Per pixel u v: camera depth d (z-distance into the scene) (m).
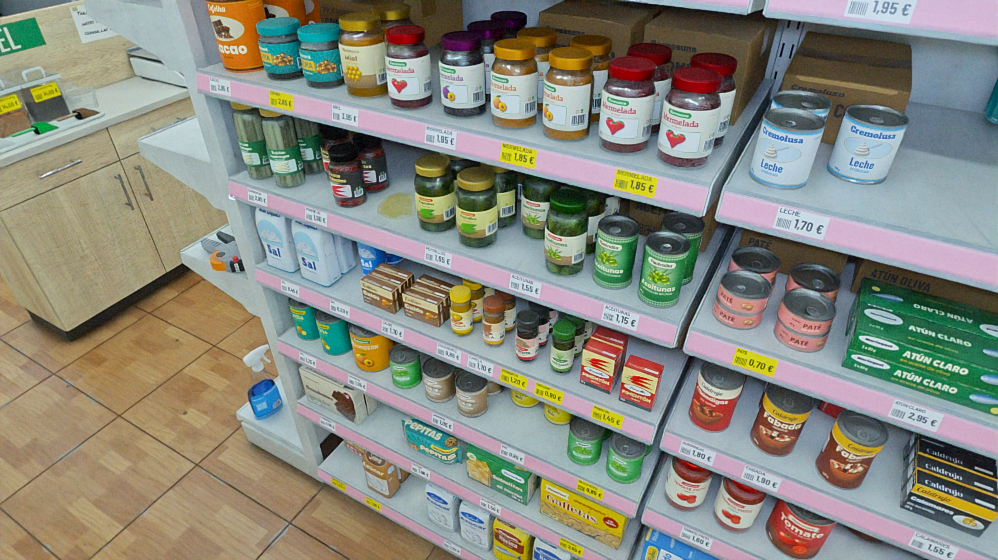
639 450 1.195
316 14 1.253
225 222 3.076
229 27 1.093
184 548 1.848
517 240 1.098
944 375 0.765
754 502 1.077
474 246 1.072
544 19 0.980
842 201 0.733
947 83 0.971
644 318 0.933
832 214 0.711
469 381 1.350
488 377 1.200
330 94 1.044
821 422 1.053
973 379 0.749
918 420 0.787
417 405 1.407
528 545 1.581
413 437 1.555
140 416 2.273
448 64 0.904
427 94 0.977
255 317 2.738
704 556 1.260
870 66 0.877
